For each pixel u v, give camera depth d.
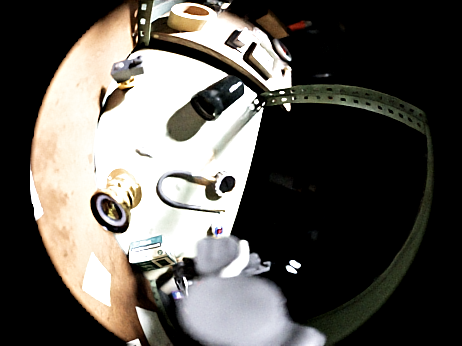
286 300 0.833
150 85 0.111
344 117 2.680
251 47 0.158
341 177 1.240
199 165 0.243
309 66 0.928
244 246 0.103
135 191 0.152
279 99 0.259
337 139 3.269
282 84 0.291
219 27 0.076
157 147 0.171
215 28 0.075
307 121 2.957
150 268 0.127
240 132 0.288
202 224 0.296
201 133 0.223
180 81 0.147
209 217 0.306
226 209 0.341
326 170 1.526
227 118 0.250
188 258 0.116
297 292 0.876
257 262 0.120
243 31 0.092
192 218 0.268
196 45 0.098
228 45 0.126
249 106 0.279
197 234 0.294
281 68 0.264
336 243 1.456
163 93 0.138
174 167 0.207
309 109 1.757
